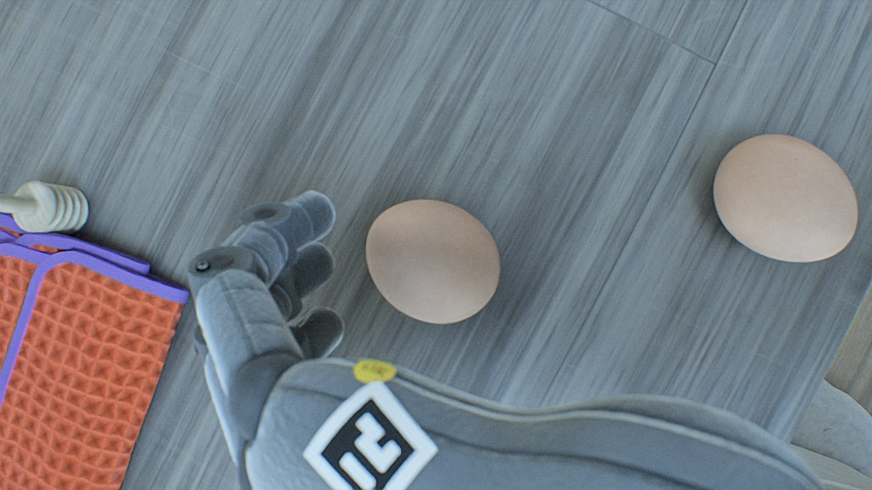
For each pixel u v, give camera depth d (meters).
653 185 0.252
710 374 0.248
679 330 0.249
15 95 0.275
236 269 0.157
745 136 0.249
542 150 0.255
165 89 0.269
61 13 0.274
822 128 0.247
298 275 0.203
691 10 0.252
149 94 0.269
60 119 0.272
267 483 0.120
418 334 0.257
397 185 0.260
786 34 0.249
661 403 0.094
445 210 0.217
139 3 0.271
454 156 0.258
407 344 0.258
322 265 0.209
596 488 0.086
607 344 0.251
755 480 0.082
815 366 0.245
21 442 0.252
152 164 0.268
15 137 0.274
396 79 0.261
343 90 0.262
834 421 0.934
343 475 0.106
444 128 0.259
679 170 0.251
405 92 0.260
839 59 0.247
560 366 0.253
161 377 0.266
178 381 0.265
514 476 0.093
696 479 0.083
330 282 0.261
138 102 0.269
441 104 0.259
